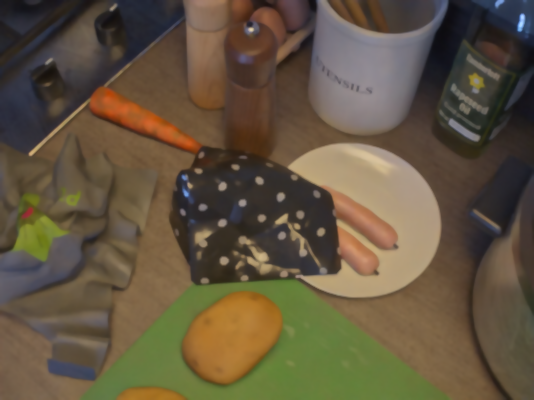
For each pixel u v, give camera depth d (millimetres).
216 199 612
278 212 635
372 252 639
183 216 639
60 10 787
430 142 736
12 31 769
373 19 687
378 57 623
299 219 638
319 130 739
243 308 570
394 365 602
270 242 637
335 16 606
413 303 643
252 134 669
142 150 721
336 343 611
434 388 591
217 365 558
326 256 632
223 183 611
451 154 729
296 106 755
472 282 655
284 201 634
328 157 705
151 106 750
